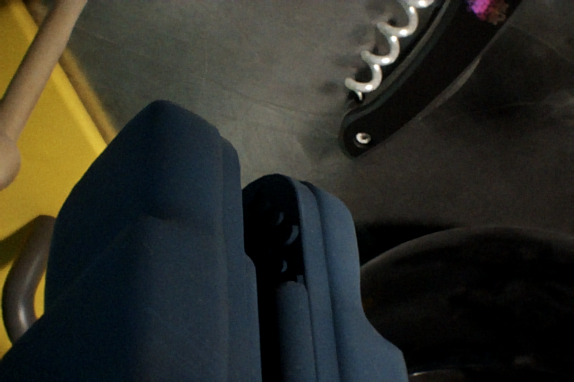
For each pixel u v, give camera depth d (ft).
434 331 0.912
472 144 1.061
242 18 1.010
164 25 1.028
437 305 0.936
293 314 0.400
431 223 1.133
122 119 1.107
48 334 0.386
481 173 1.082
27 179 1.148
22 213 1.182
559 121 1.030
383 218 1.139
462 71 0.962
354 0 0.980
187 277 0.364
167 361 0.334
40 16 1.043
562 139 1.042
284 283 0.414
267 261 0.444
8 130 0.713
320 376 0.383
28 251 1.136
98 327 0.355
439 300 0.940
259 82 1.053
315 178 1.118
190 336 0.347
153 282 0.352
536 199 1.093
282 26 1.009
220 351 0.351
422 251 0.992
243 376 0.355
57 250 0.453
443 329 0.910
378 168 1.098
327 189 1.125
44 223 1.168
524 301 0.919
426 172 1.092
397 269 0.990
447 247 0.982
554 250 0.962
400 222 1.139
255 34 1.019
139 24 1.031
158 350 0.335
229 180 0.424
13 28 1.028
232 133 1.097
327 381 0.384
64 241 0.451
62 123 1.093
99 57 1.063
